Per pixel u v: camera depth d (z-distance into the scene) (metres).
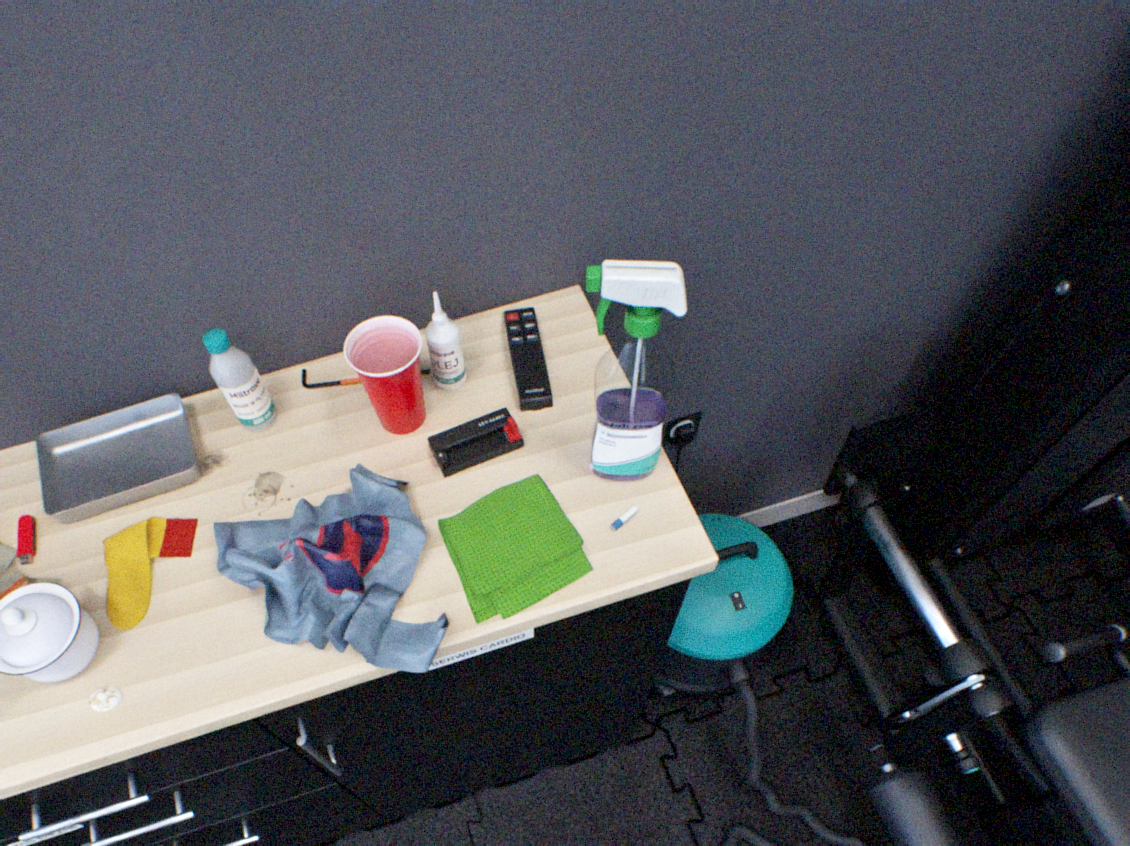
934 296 1.255
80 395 0.899
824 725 1.657
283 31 0.640
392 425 0.884
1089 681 1.662
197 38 0.626
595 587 0.808
